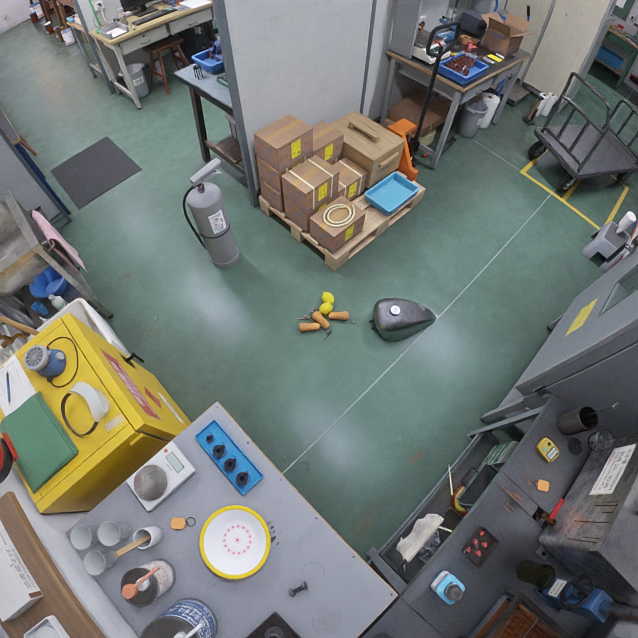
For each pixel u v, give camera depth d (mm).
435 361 2128
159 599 939
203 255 2431
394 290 2334
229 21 1445
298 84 2045
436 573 986
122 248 2455
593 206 2757
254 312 2249
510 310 2287
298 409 1995
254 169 2330
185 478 1066
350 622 927
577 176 2515
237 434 1161
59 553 909
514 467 1120
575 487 1048
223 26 1442
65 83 3536
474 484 1321
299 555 1009
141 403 1244
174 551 1002
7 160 1901
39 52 4078
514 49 2419
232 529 1031
